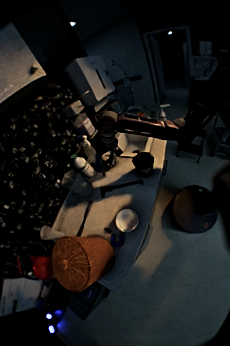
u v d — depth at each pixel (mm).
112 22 758
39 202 426
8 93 139
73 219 516
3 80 105
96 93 493
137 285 729
